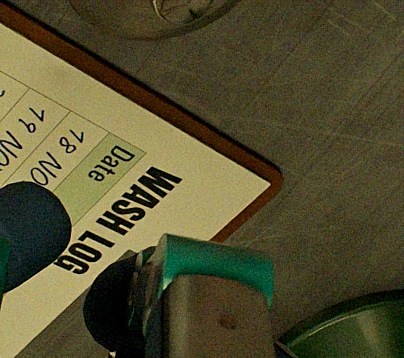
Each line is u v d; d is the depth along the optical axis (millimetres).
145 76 325
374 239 412
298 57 334
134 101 327
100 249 371
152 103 330
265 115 349
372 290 438
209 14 304
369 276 430
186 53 322
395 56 343
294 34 327
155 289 121
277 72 336
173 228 372
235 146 352
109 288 157
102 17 292
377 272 429
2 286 158
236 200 370
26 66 305
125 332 156
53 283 379
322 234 402
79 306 391
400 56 344
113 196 353
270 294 120
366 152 374
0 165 331
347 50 337
